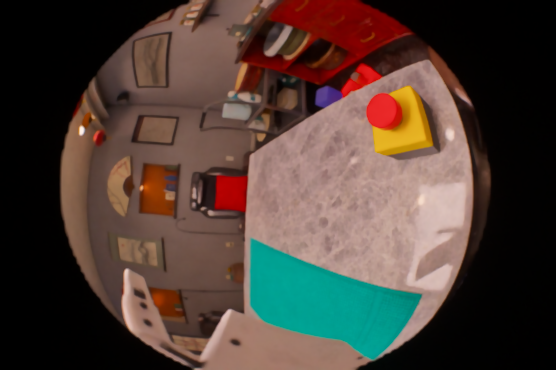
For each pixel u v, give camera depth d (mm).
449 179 142
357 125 288
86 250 1524
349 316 234
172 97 2422
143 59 1322
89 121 1212
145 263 2277
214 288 2680
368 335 178
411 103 143
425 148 152
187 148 2754
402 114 155
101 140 1751
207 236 2758
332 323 261
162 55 1384
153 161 2520
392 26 515
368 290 220
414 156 186
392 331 142
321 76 1458
